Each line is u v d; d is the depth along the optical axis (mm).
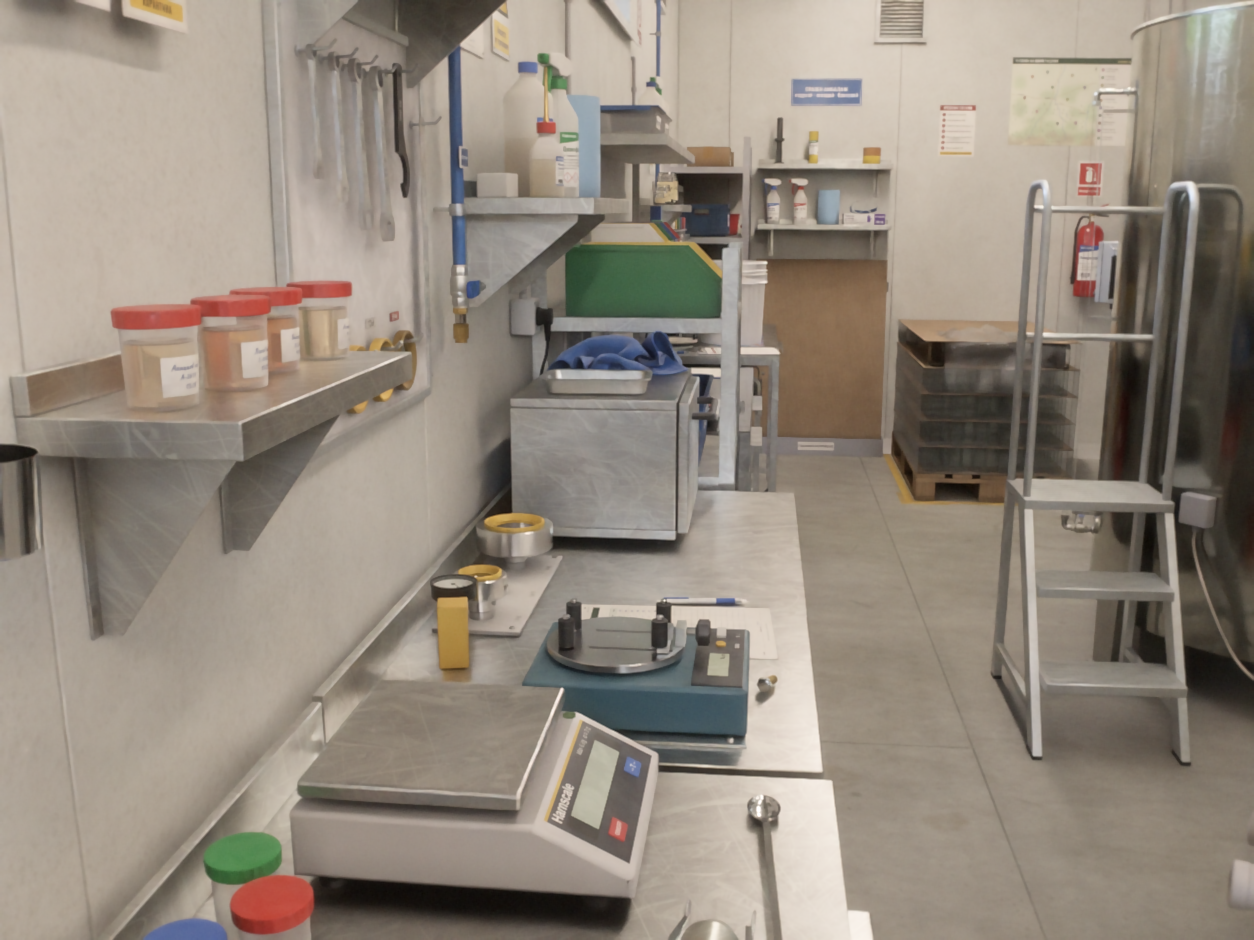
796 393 7200
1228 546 3402
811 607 4460
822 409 7199
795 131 6937
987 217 6923
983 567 4959
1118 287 3805
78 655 893
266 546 1243
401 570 1727
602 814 1037
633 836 1029
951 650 4020
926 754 3247
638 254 2540
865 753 3255
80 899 898
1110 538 3840
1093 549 4037
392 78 1581
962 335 6177
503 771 1010
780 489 6342
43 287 836
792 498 2490
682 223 5903
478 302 2067
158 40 984
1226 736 3341
